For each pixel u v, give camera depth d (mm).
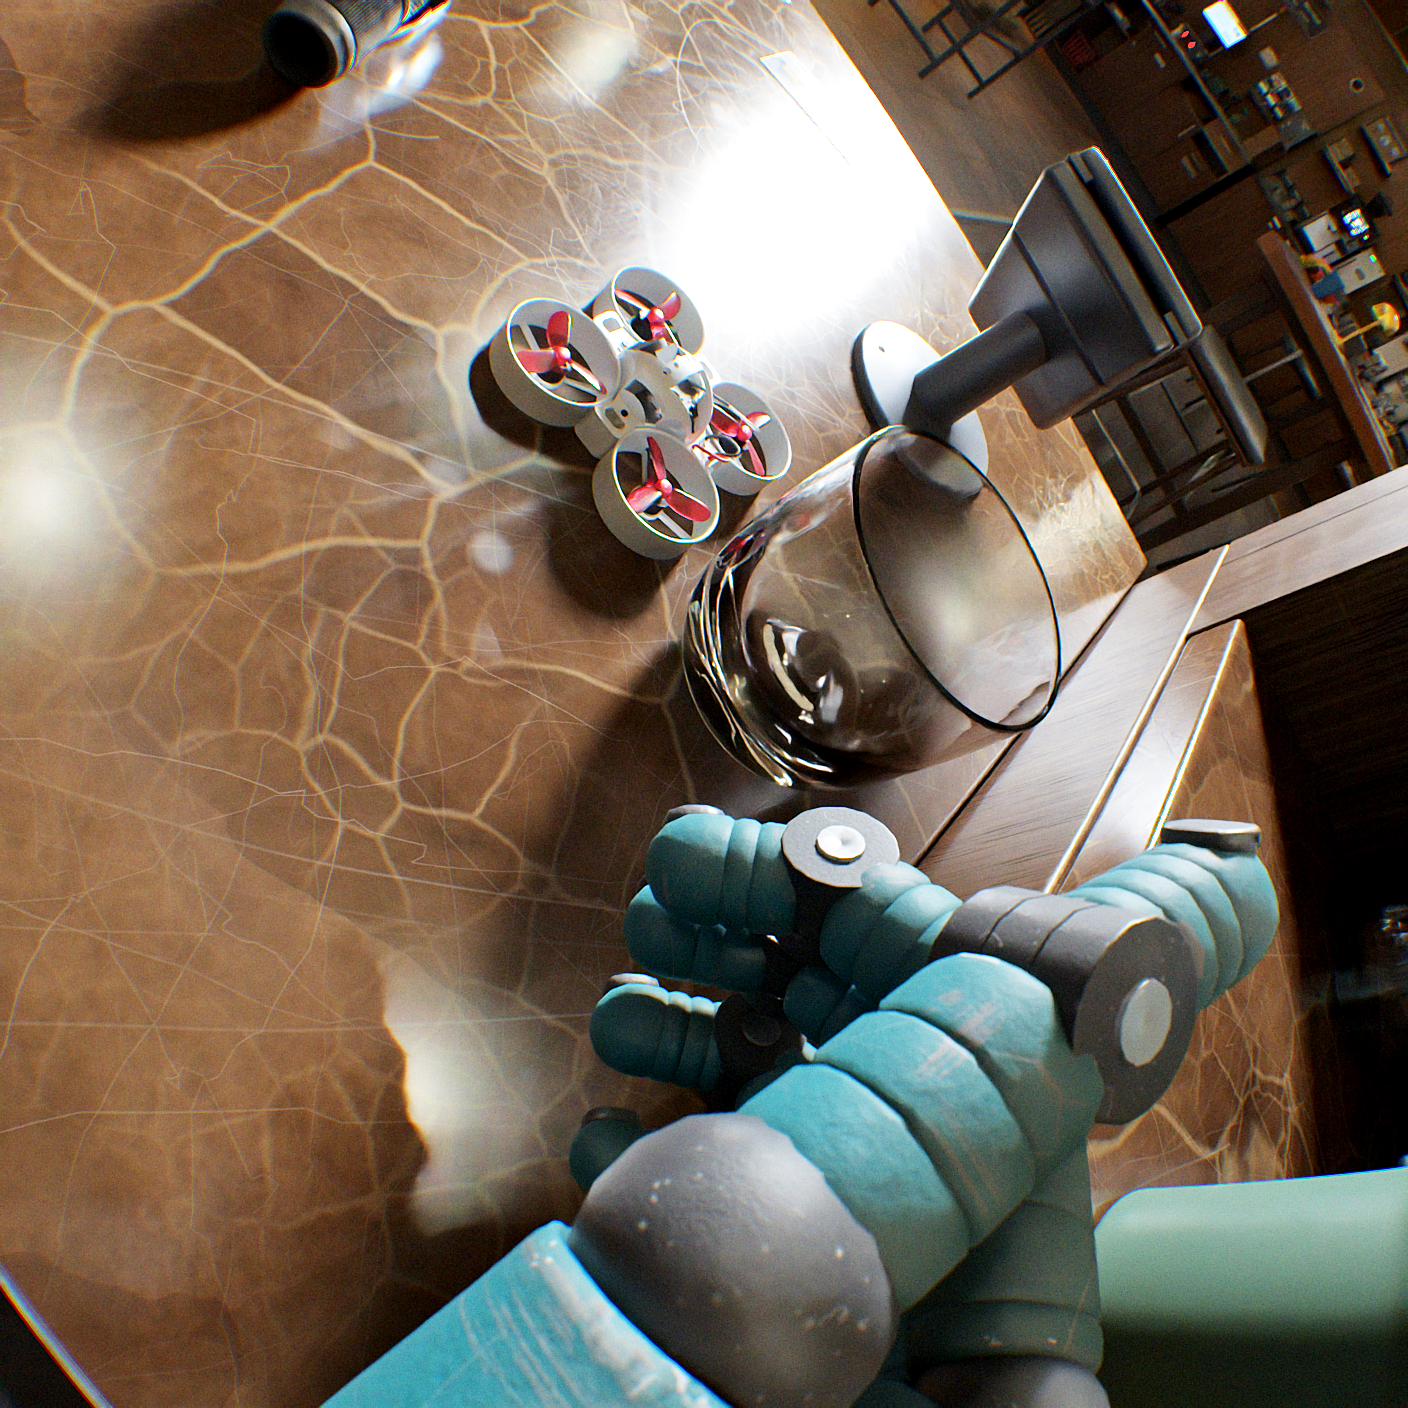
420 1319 155
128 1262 119
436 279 238
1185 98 5486
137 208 169
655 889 103
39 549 142
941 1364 60
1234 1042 245
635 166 326
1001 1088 58
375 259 223
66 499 148
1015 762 378
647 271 293
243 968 154
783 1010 117
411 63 251
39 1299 104
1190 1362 130
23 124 145
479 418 237
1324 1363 115
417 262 234
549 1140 191
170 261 175
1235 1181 222
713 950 114
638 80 348
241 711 169
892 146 538
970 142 3352
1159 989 65
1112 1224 164
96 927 135
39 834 131
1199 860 79
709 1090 122
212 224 186
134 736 150
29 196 147
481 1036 188
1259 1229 142
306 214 208
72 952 130
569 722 232
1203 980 71
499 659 222
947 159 3041
